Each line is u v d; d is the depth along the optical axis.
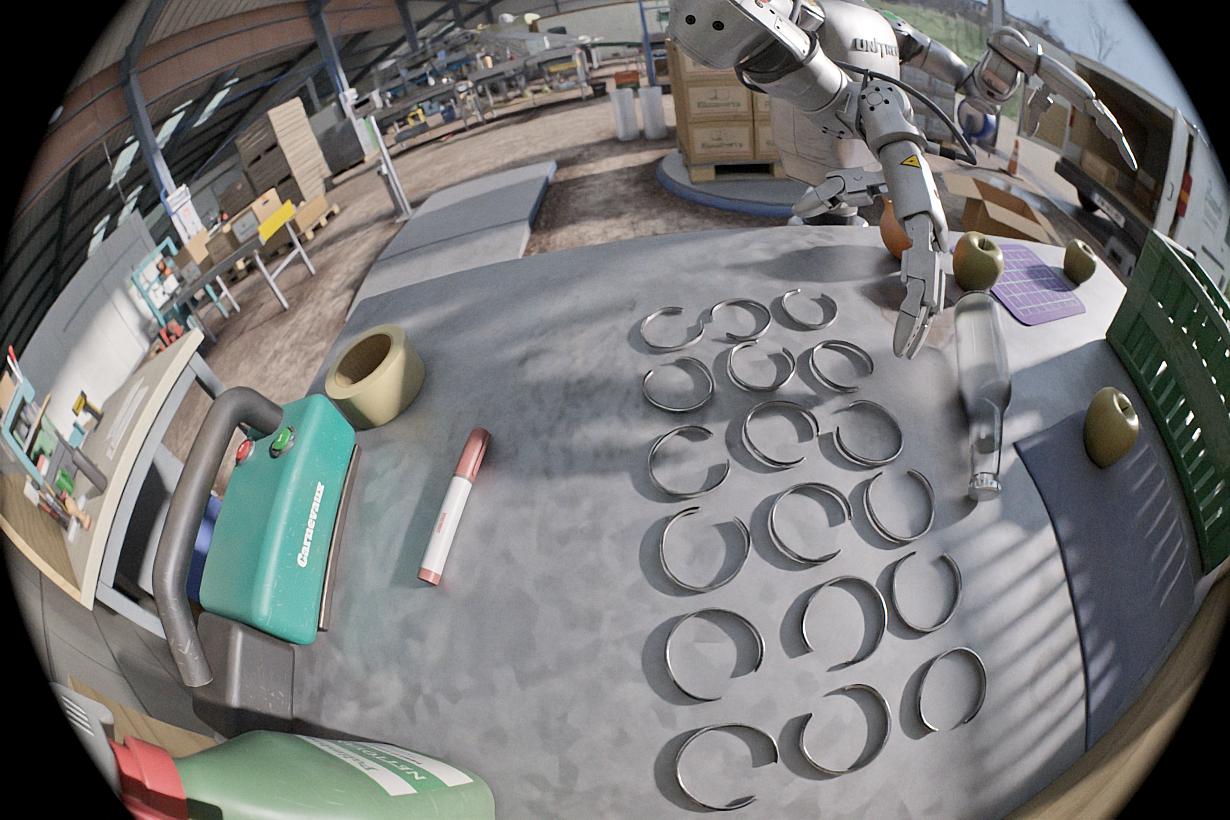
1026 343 0.318
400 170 4.936
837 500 0.268
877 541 0.242
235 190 4.889
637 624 0.240
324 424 0.306
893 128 0.224
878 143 0.242
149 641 0.395
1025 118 1.878
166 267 2.226
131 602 0.283
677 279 0.457
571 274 0.497
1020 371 0.298
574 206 2.521
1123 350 0.249
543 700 0.213
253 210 1.987
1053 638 0.145
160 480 0.914
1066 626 0.144
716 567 0.256
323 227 4.072
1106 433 0.183
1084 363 0.279
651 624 0.238
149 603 0.845
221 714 0.116
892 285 0.405
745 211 2.133
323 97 14.220
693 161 2.211
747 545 0.256
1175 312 0.184
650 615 0.242
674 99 2.407
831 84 0.233
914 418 0.295
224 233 2.051
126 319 3.911
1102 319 0.311
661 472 0.308
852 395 0.322
